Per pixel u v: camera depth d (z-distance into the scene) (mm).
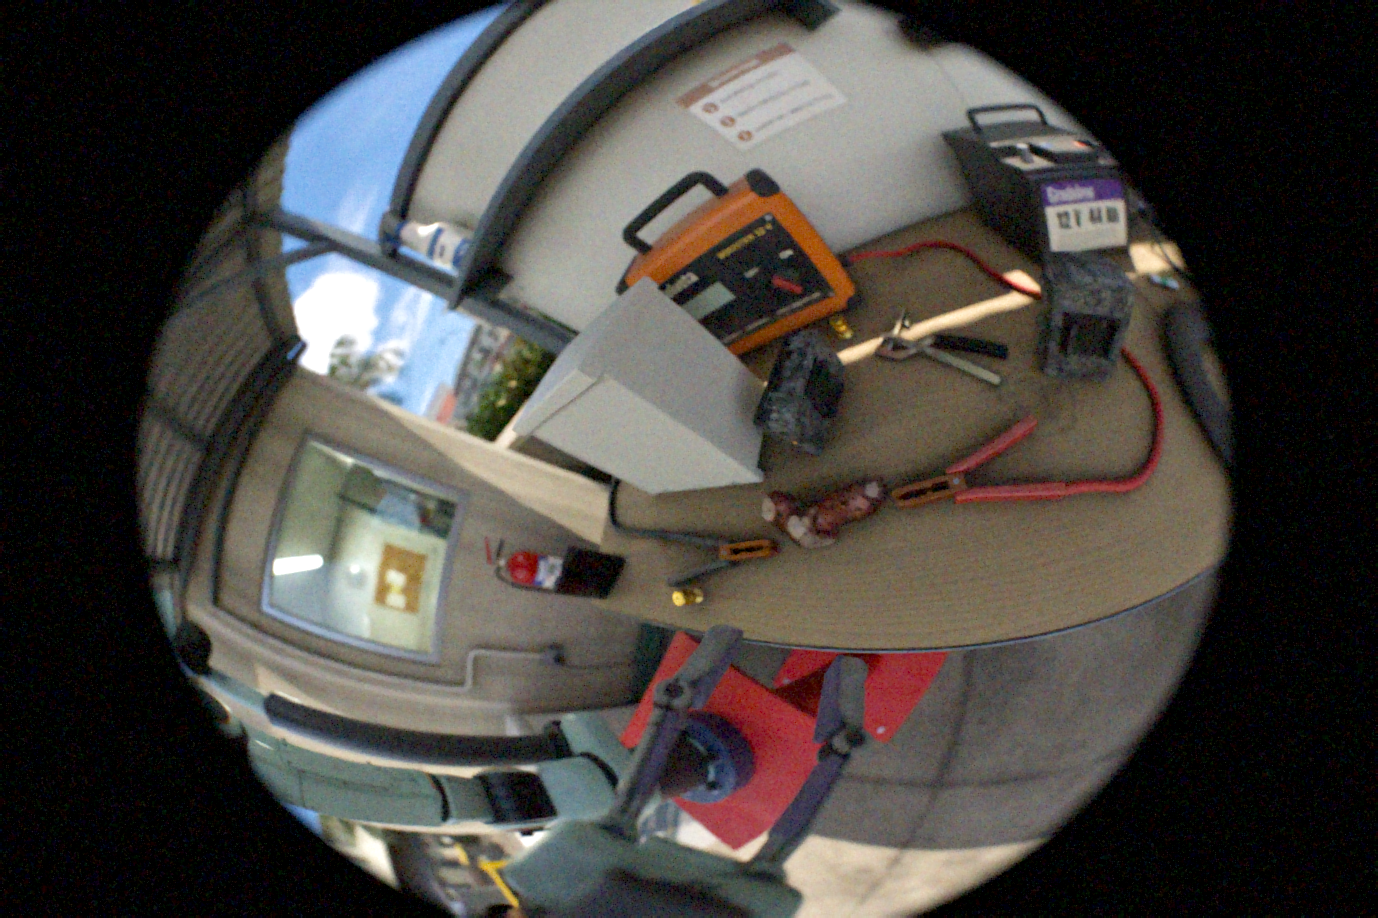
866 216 323
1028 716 277
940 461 226
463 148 189
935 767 388
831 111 152
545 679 1023
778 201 223
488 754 188
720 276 331
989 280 205
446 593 895
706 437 308
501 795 115
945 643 162
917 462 243
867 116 140
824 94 124
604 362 235
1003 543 160
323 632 462
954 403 228
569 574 445
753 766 251
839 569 262
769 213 237
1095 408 107
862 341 332
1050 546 125
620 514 569
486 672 868
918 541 218
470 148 194
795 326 400
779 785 214
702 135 234
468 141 178
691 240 286
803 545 281
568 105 122
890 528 242
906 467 250
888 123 139
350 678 456
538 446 1398
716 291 355
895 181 239
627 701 1235
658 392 275
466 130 154
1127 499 70
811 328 404
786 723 267
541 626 1110
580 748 238
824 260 286
